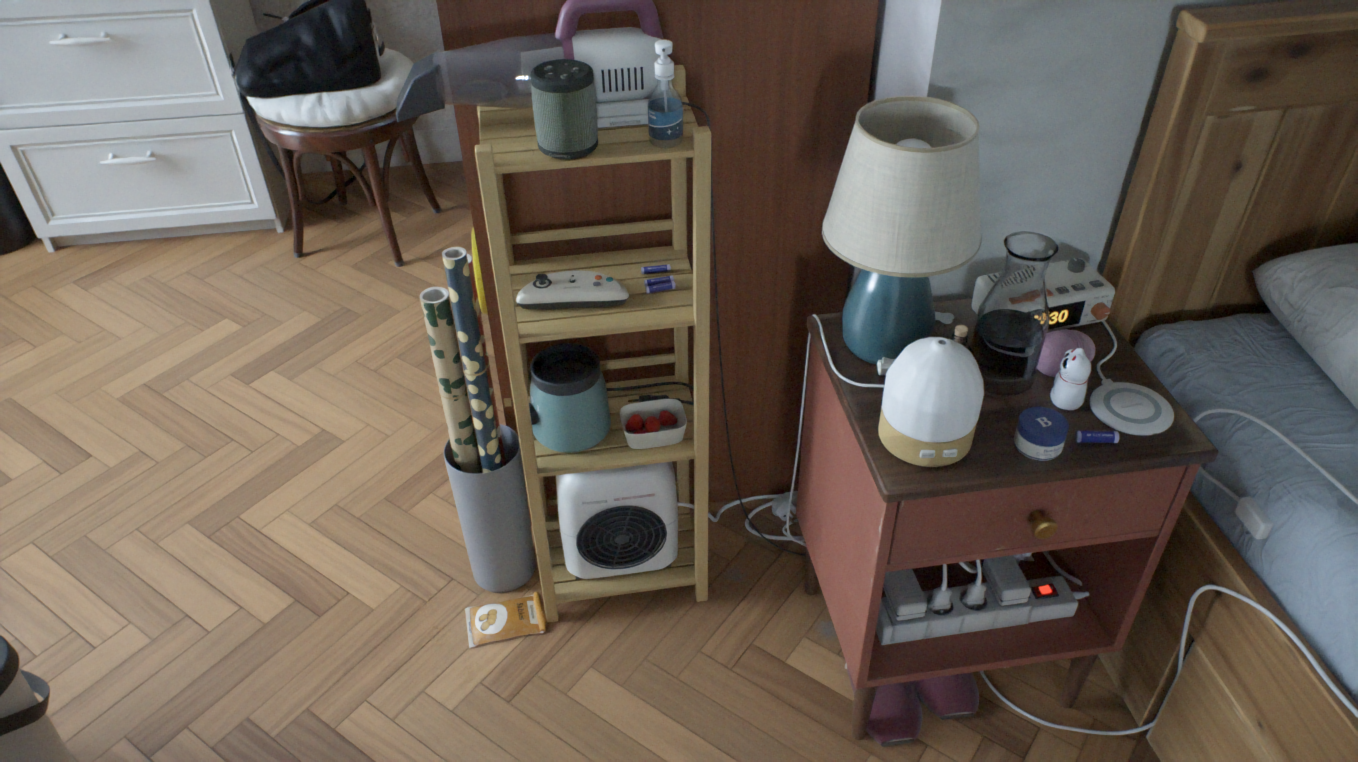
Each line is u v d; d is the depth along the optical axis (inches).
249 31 104.78
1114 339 55.10
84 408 87.08
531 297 55.52
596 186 59.30
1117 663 63.13
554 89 46.12
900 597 57.68
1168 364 56.91
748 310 66.73
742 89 56.99
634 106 50.56
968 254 48.59
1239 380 54.65
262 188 104.61
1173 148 52.17
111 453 82.75
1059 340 51.93
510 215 59.59
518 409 57.09
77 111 97.03
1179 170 53.09
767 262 64.59
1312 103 52.45
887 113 49.79
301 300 99.11
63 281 102.03
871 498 49.97
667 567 70.43
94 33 93.28
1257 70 50.70
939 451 46.86
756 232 63.05
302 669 66.69
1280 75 51.10
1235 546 52.47
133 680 66.28
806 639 67.98
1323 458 50.21
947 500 48.37
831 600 60.44
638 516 65.96
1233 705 52.28
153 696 65.34
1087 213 57.15
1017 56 50.45
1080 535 51.69
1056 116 52.93
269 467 81.26
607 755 61.70
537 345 65.78
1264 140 53.69
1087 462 48.05
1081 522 51.04
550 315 55.96
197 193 104.20
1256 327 58.40
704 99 57.00
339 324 96.00
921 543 50.09
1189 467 49.67
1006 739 62.26
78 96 96.50
